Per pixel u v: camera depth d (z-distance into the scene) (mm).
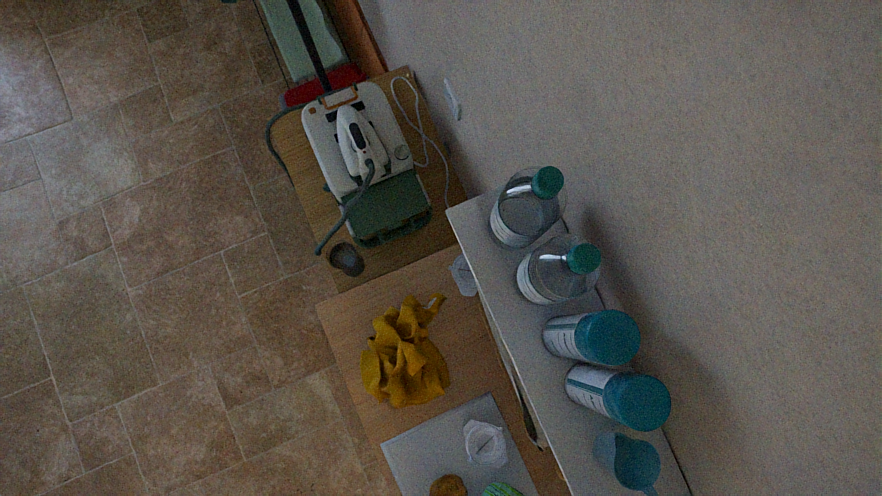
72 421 2057
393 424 1291
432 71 1360
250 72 2335
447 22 1040
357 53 2345
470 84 1066
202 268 2187
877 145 290
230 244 2209
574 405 814
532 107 791
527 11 670
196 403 2100
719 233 476
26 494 2009
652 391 591
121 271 2165
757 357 494
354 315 1327
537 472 1293
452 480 1224
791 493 525
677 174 502
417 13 1253
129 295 2152
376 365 1290
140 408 2082
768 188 392
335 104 1321
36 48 2296
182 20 2357
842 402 401
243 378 2127
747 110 379
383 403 1298
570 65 619
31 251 2153
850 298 353
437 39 1173
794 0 302
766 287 441
